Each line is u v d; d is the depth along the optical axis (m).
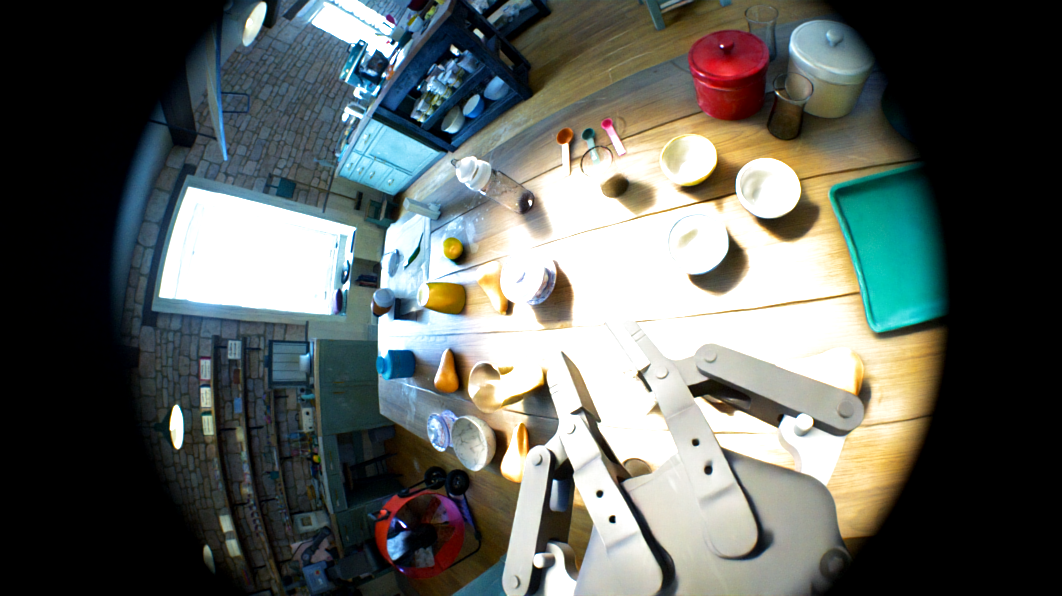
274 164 2.111
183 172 1.261
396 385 0.911
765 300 0.283
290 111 2.193
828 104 0.194
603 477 0.070
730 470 0.050
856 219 0.199
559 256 0.511
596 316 0.447
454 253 0.669
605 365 0.425
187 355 1.302
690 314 0.349
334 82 2.641
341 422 2.007
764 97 0.273
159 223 1.111
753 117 0.293
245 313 1.806
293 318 2.222
